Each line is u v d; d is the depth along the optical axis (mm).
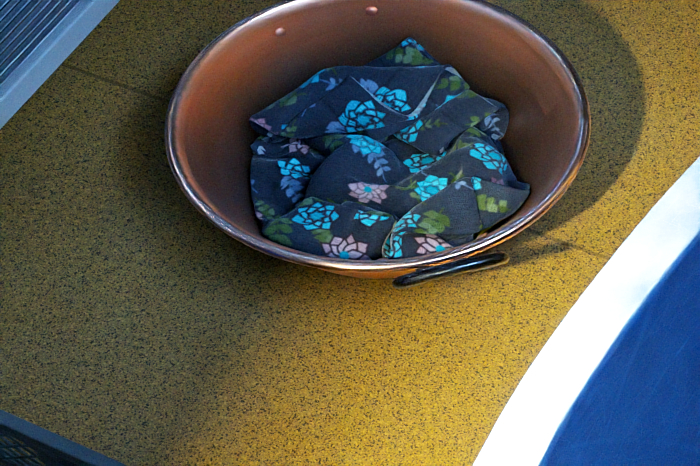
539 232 1870
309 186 1854
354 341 1812
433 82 1880
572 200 1889
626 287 916
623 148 1921
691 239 926
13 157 1959
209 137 1847
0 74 1846
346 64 1934
